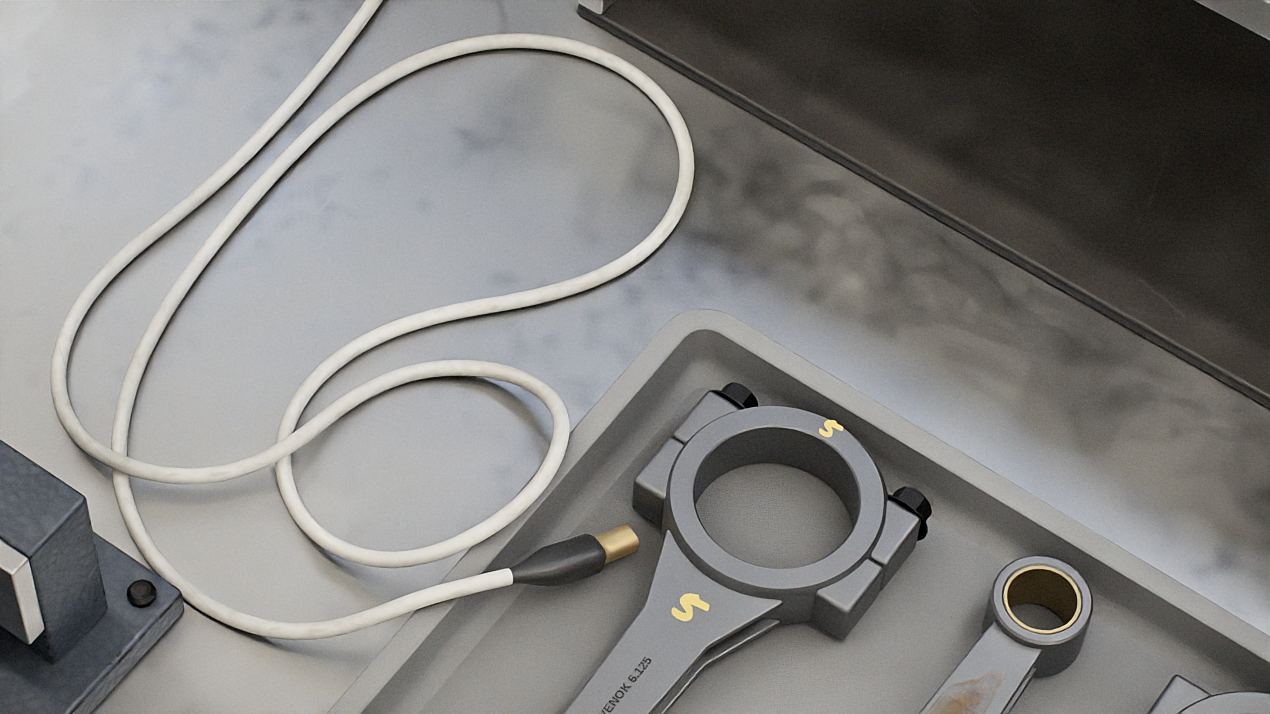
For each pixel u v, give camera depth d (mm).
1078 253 1150
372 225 1154
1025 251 1150
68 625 1020
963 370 1127
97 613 1035
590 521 1081
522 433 1104
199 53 1198
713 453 1073
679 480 1063
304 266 1143
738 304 1140
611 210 1162
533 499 1055
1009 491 1072
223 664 1047
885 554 1051
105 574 1050
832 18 1211
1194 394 1124
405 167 1170
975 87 1194
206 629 1055
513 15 1215
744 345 1103
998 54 1204
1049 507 1069
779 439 1083
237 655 1050
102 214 1153
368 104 1187
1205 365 1126
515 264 1146
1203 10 1220
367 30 1208
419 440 1101
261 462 1081
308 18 1210
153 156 1169
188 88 1188
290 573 1068
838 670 1051
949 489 1083
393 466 1095
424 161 1172
